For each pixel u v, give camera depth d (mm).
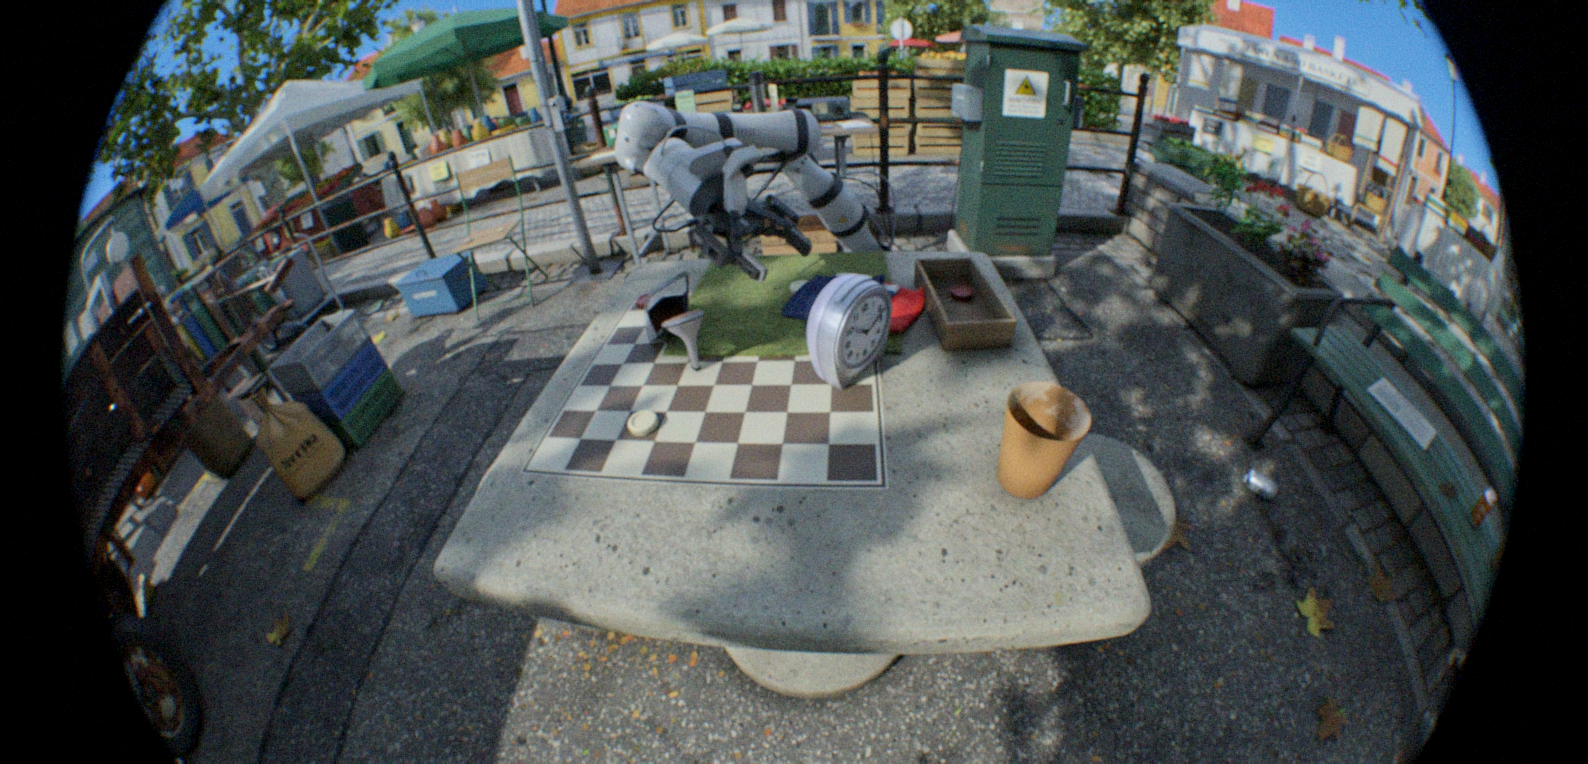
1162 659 815
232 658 764
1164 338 1778
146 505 1240
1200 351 1683
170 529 1141
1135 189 2562
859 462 474
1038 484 394
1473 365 458
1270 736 569
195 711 493
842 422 521
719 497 453
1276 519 1008
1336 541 875
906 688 890
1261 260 1366
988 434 487
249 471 1521
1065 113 1728
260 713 659
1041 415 422
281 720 673
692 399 573
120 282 506
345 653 904
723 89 2347
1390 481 885
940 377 568
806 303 707
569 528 431
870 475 459
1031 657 899
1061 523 389
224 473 1441
